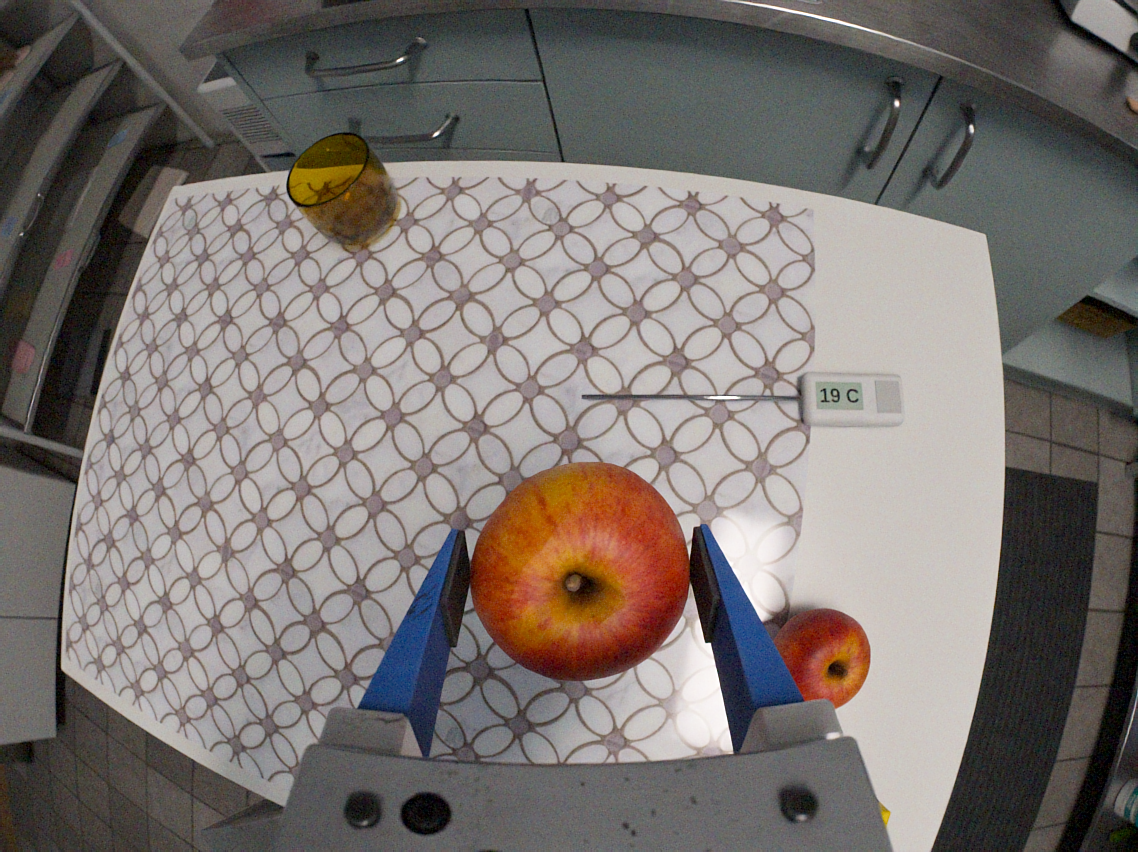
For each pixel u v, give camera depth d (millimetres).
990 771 923
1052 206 508
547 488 163
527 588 153
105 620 449
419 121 728
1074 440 1070
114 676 435
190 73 1347
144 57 1237
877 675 353
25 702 1085
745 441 404
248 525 446
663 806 77
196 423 477
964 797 922
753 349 418
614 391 426
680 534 168
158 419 486
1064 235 543
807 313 417
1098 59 338
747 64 511
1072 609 974
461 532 174
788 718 101
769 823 72
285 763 395
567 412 427
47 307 1266
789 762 82
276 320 486
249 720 407
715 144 659
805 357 410
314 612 421
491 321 452
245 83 654
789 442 399
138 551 459
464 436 434
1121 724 850
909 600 361
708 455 406
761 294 426
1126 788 655
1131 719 723
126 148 1366
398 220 489
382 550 424
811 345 412
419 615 140
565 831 74
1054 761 882
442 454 434
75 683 1320
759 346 417
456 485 427
